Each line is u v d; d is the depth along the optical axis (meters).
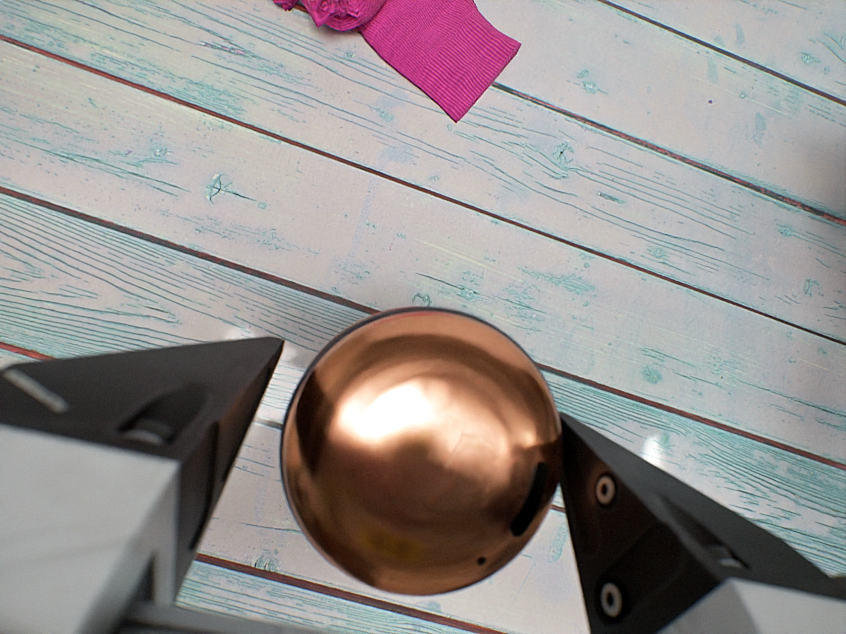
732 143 0.311
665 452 0.296
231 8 0.273
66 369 0.068
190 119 0.268
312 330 0.271
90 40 0.263
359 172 0.279
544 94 0.295
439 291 0.282
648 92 0.305
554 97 0.296
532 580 0.282
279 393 0.268
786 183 0.315
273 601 0.263
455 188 0.286
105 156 0.261
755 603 0.063
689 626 0.070
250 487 0.264
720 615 0.066
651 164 0.303
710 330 0.303
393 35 0.275
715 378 0.302
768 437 0.305
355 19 0.265
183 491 0.059
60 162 0.258
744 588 0.065
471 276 0.285
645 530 0.084
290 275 0.271
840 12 0.326
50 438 0.050
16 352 0.251
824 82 0.322
